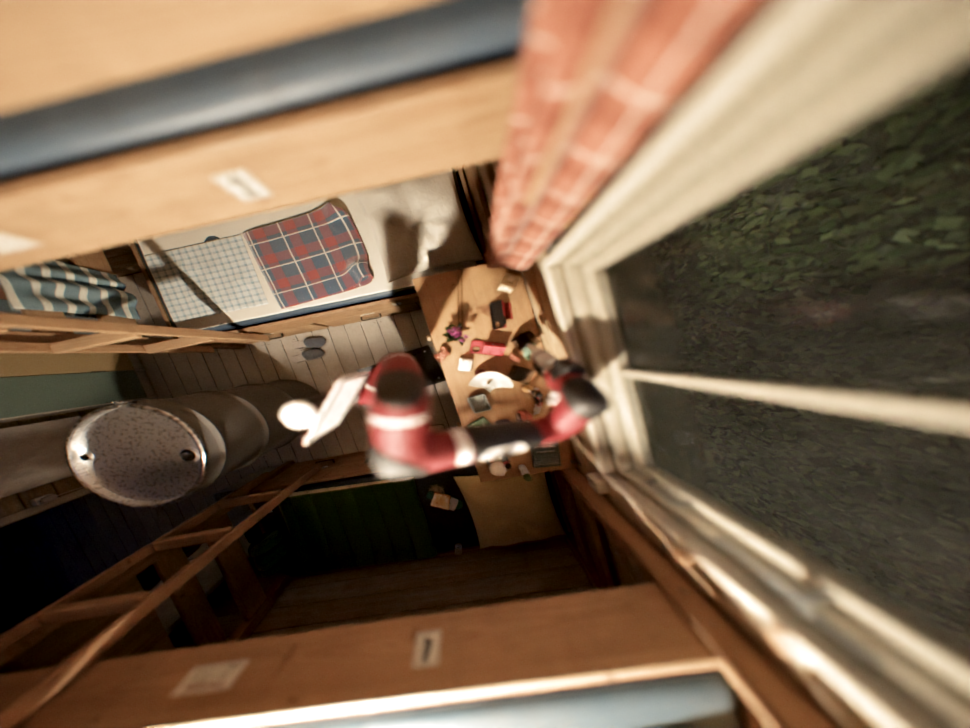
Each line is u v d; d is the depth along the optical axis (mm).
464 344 968
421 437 372
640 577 779
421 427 366
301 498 1407
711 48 181
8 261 470
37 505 1417
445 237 1111
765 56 184
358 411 1802
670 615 478
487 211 999
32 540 2003
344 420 1812
